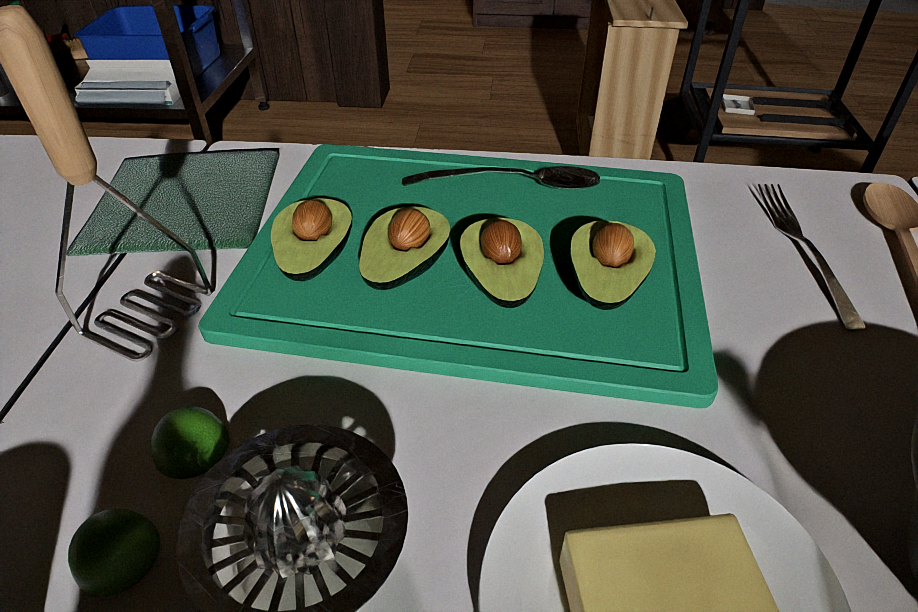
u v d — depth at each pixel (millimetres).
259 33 2285
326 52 2311
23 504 387
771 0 3365
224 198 625
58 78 369
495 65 2701
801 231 583
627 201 601
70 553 342
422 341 469
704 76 2609
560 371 445
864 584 345
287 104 2448
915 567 336
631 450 392
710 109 1735
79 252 566
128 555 344
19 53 345
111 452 416
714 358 472
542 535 357
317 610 289
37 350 486
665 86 1640
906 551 358
